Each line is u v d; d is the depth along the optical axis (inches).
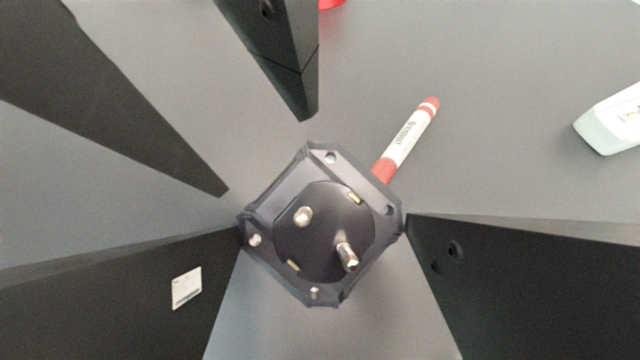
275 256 3.86
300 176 3.88
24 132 7.81
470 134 8.72
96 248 6.38
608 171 8.32
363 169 4.09
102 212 6.81
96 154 7.59
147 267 2.03
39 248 6.31
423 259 3.50
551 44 11.35
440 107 9.22
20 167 7.27
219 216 6.93
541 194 7.78
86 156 7.55
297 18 2.50
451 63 10.38
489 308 2.09
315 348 5.66
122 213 6.82
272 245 3.86
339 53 10.29
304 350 5.63
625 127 7.72
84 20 10.38
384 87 9.54
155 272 2.12
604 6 13.10
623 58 11.16
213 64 9.61
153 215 6.84
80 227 6.59
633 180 8.21
